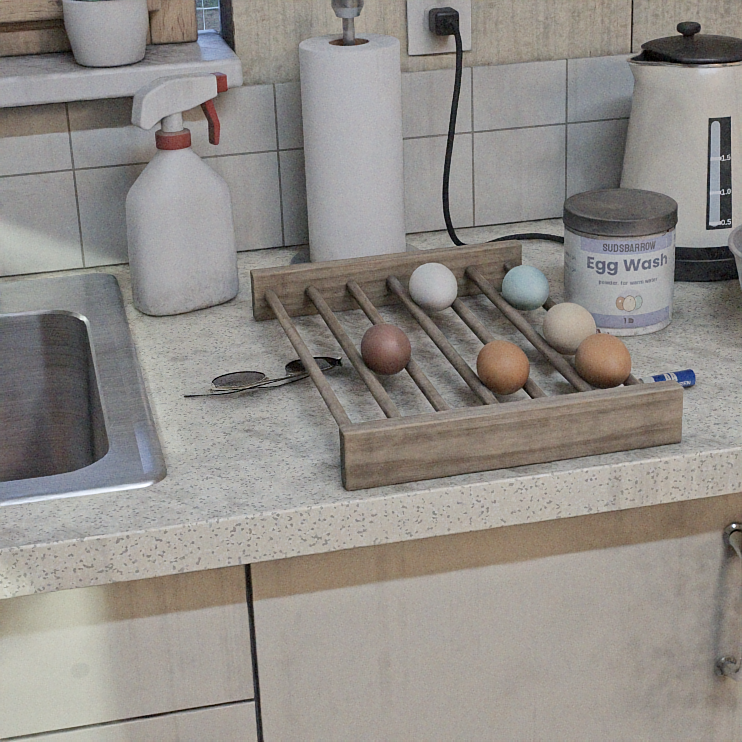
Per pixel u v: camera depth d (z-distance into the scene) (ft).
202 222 5.046
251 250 5.706
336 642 4.153
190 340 4.901
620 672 4.398
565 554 4.214
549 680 4.353
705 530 4.288
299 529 3.856
